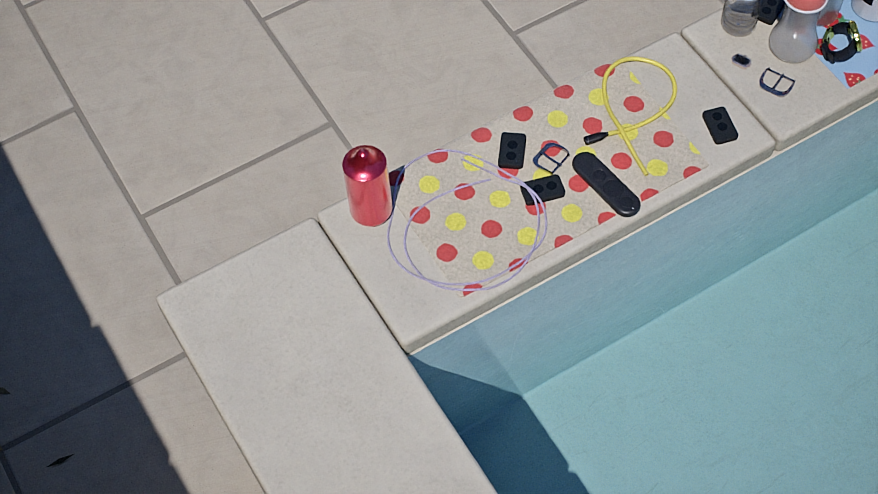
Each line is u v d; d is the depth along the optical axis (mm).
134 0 2870
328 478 1760
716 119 2015
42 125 2714
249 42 2802
